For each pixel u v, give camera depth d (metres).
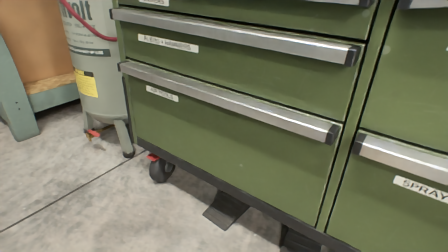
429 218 0.470
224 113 0.659
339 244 0.601
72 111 1.490
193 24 0.571
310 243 0.770
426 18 0.375
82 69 1.009
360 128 0.489
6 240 0.799
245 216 0.890
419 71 0.399
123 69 0.780
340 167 0.532
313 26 0.463
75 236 0.802
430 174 0.411
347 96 0.473
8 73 1.109
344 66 0.458
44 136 1.264
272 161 0.626
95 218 0.862
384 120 0.451
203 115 0.705
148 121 0.865
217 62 0.614
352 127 0.489
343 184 0.540
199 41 0.622
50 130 1.311
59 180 1.009
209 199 0.951
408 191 0.471
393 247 0.527
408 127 0.434
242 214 0.897
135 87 0.838
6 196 0.938
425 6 0.345
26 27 1.182
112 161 1.119
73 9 0.813
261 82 0.565
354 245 0.578
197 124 0.732
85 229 0.824
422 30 0.381
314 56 0.447
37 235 0.806
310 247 0.764
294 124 0.516
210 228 0.844
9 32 1.151
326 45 0.431
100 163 1.105
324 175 0.558
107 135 1.290
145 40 0.729
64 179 1.014
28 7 1.153
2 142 1.213
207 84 0.657
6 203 0.912
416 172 0.420
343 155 0.519
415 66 0.399
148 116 0.855
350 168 0.519
